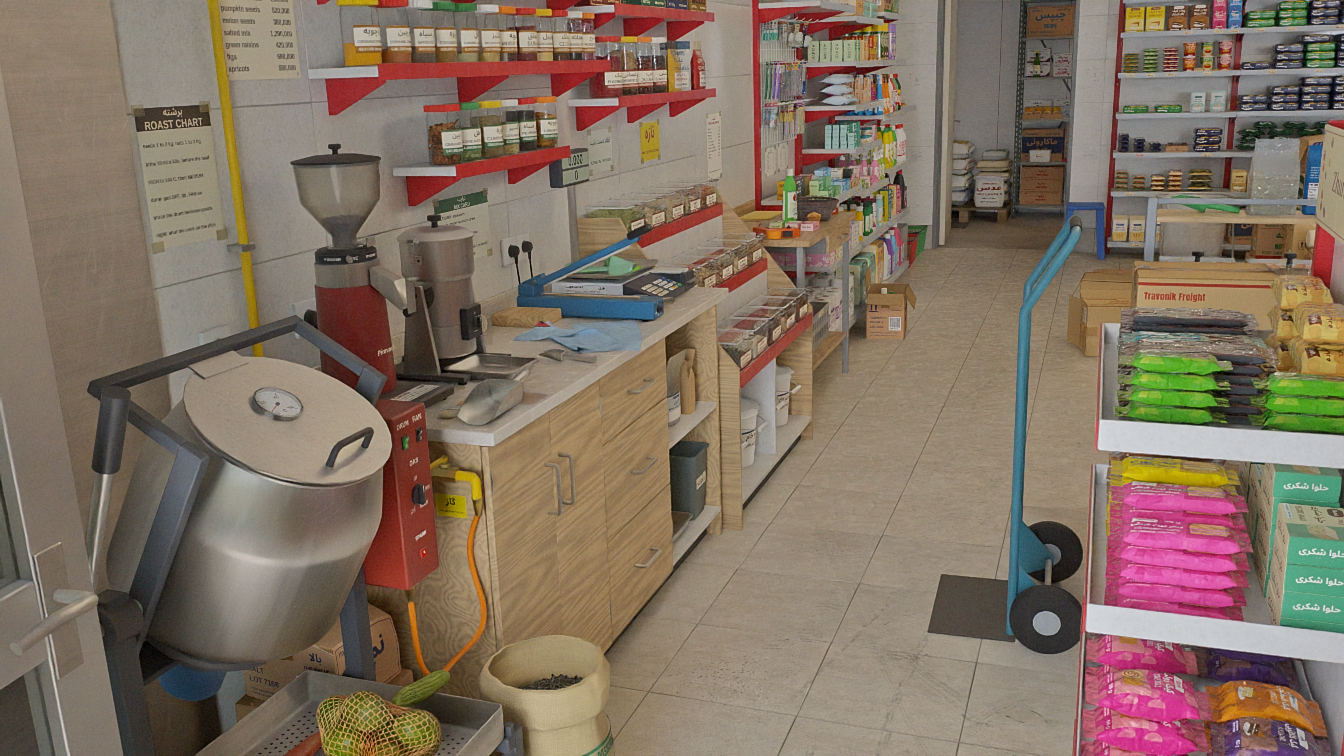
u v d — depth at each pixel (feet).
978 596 11.548
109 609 5.296
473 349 9.369
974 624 10.981
